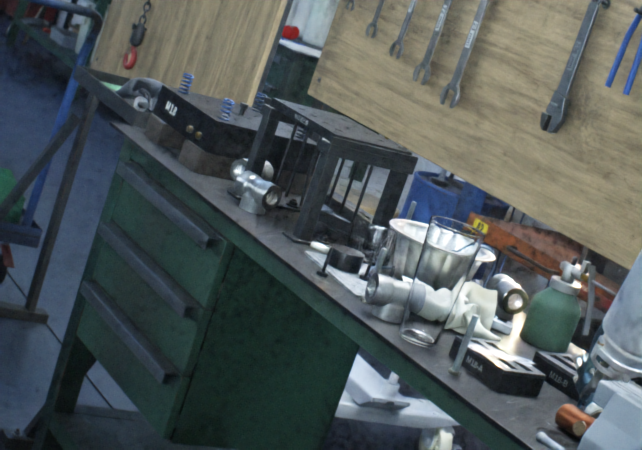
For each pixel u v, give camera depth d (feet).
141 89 9.820
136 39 11.085
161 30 11.175
